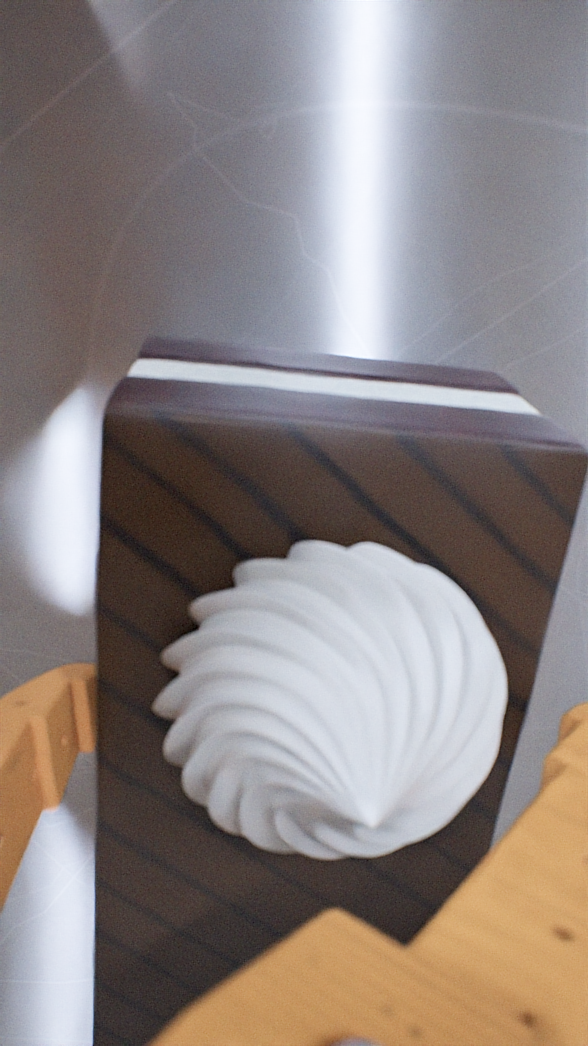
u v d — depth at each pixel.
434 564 0.093
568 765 0.090
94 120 0.111
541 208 0.117
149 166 0.113
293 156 0.113
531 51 0.109
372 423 0.090
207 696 0.079
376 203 0.116
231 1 0.106
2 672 0.144
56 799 0.104
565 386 0.128
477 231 0.118
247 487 0.088
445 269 0.120
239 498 0.089
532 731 0.153
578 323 0.124
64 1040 0.181
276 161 0.114
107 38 0.107
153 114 0.111
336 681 0.074
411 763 0.073
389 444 0.087
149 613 0.094
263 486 0.088
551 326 0.124
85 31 0.107
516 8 0.107
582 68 0.110
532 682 0.100
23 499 0.132
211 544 0.091
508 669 0.098
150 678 0.097
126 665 0.096
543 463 0.089
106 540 0.090
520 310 0.123
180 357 0.111
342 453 0.087
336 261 0.119
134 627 0.094
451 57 0.109
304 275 0.120
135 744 0.100
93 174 0.113
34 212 0.115
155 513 0.089
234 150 0.113
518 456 0.088
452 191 0.116
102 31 0.107
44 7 0.106
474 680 0.081
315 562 0.084
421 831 0.085
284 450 0.087
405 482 0.089
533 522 0.091
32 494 0.131
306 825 0.080
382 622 0.076
